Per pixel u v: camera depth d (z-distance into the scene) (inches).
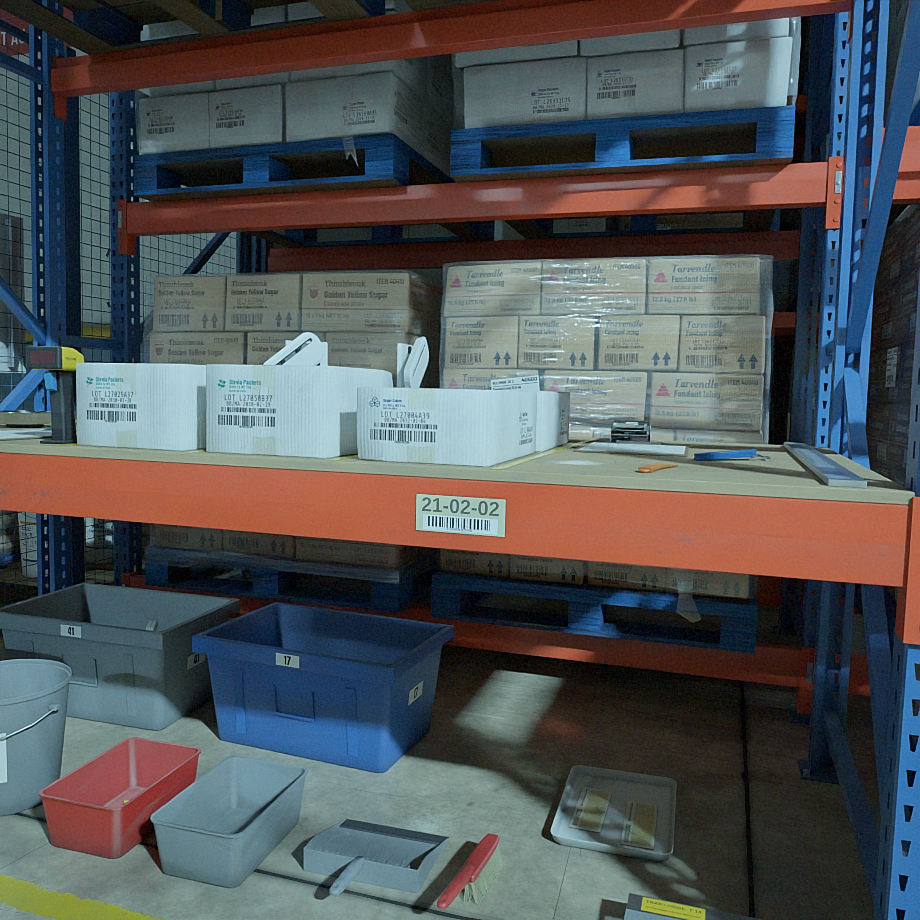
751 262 93.65
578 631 101.57
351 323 109.22
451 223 132.03
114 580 127.21
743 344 94.23
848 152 78.28
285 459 55.37
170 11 93.31
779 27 91.20
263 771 73.66
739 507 46.52
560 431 75.13
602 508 48.95
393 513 53.17
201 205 117.72
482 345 104.02
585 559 49.48
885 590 103.86
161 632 87.84
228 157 111.84
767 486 45.98
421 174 117.98
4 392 188.54
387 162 104.79
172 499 58.42
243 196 115.51
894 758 45.58
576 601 101.40
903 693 44.79
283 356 74.28
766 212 118.58
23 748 71.85
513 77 100.22
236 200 115.90
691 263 95.85
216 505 57.31
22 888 61.71
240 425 58.04
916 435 44.36
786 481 47.86
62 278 110.85
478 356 104.28
